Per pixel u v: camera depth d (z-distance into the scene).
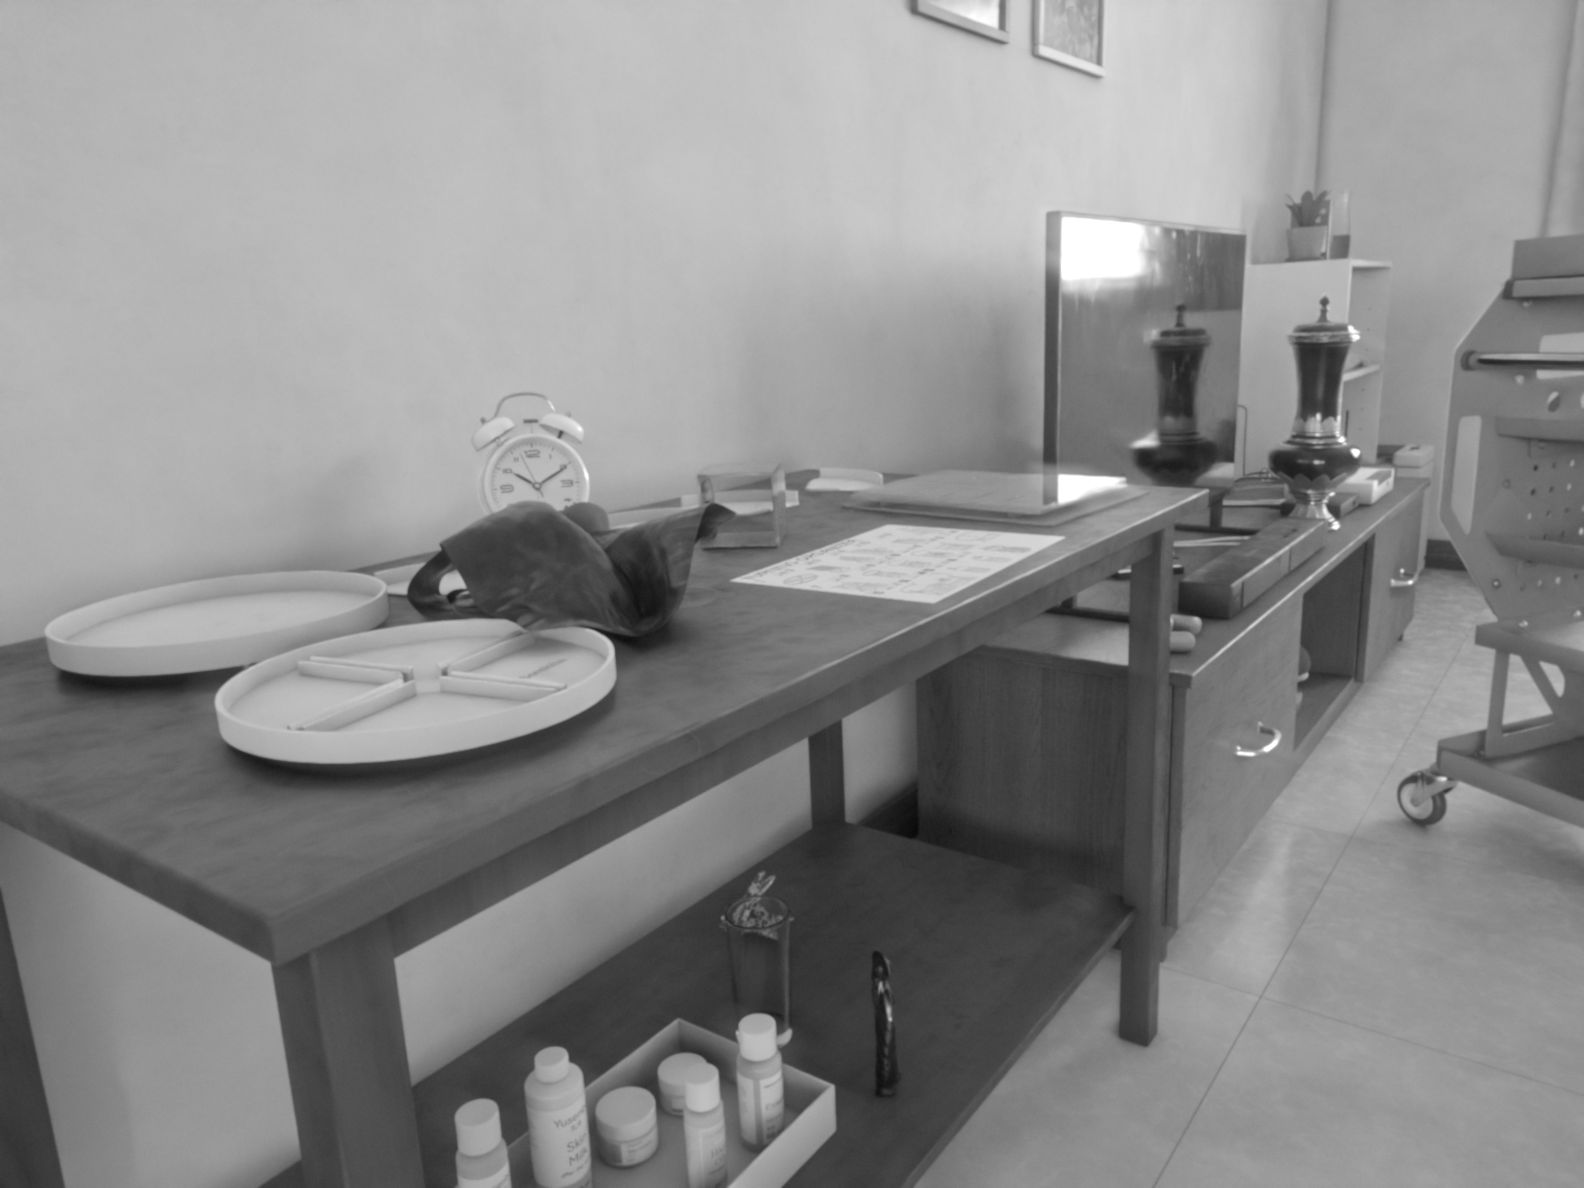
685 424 1.537
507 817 0.548
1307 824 2.150
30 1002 0.965
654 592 0.883
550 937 1.437
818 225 1.729
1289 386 3.366
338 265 1.113
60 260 0.924
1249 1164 1.319
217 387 1.033
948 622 0.887
